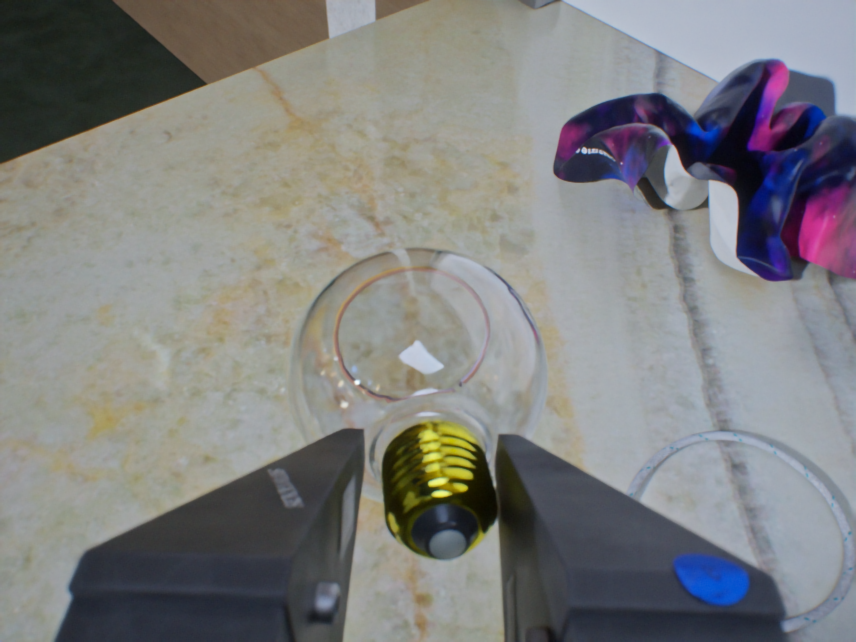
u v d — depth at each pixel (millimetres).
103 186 537
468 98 626
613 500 117
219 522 98
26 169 547
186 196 533
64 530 367
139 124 588
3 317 455
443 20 712
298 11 1433
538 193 548
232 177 549
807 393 437
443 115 609
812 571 366
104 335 448
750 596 84
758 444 408
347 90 628
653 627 83
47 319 455
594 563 88
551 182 557
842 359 455
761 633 83
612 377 440
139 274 482
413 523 156
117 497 380
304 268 490
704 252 513
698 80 657
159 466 392
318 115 603
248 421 412
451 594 353
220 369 434
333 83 635
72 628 81
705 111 523
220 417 413
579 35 701
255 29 1618
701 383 439
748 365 449
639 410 425
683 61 672
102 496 380
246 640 81
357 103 616
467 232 518
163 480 387
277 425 411
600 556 90
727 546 373
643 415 423
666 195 515
